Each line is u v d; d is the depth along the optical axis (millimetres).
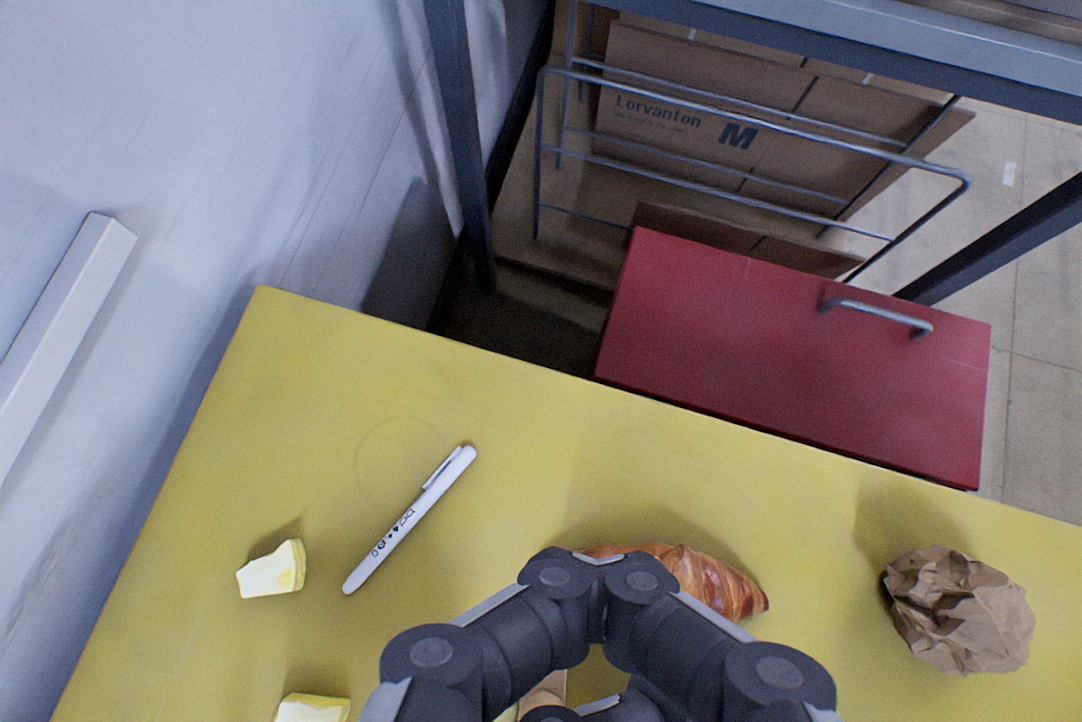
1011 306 1319
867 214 1380
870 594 446
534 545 452
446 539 452
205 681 421
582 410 483
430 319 1179
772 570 450
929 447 682
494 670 108
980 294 1326
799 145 1021
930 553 412
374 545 450
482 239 1056
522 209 1210
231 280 511
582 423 480
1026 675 432
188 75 399
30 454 363
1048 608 446
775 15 484
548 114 1279
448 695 97
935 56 476
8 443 327
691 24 531
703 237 1007
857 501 466
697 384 698
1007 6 446
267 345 494
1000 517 465
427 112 850
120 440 435
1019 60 459
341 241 698
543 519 458
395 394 484
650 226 1029
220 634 430
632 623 123
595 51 1288
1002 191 1405
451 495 462
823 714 94
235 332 498
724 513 461
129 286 401
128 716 414
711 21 522
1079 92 468
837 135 968
